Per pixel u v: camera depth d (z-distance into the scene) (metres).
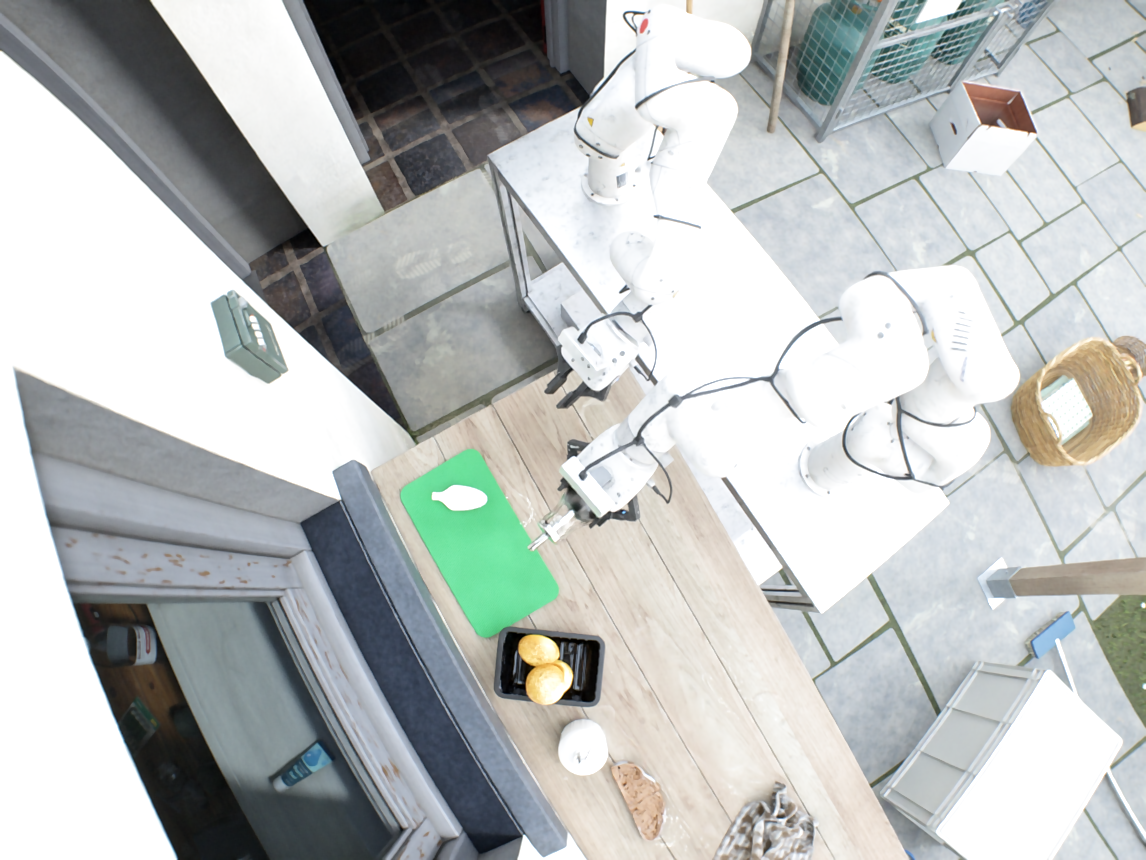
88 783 0.237
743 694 1.173
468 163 2.404
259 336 0.804
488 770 0.897
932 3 1.739
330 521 0.980
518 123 2.449
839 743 1.147
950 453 0.854
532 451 1.278
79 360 0.408
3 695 0.219
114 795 0.248
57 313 0.396
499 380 2.198
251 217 2.098
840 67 2.062
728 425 0.837
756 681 1.179
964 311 0.689
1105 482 2.120
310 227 2.176
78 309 0.428
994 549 2.067
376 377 2.204
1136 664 1.954
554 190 1.385
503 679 1.148
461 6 2.619
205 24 1.213
